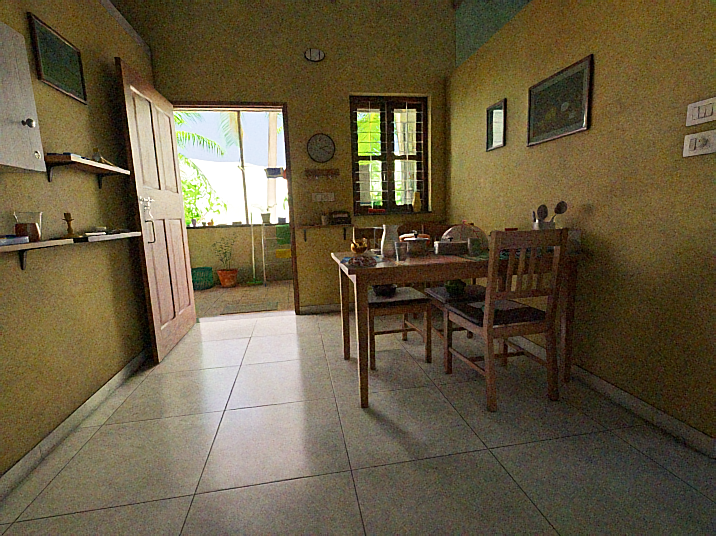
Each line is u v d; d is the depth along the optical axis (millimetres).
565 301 2046
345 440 1651
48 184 1749
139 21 3147
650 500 1257
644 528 1150
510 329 1863
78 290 1934
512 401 1930
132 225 2625
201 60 3272
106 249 2245
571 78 2042
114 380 2226
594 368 2017
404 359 2529
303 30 3381
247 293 4904
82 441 1716
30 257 1601
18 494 1393
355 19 3445
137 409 1989
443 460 1495
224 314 3881
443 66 3651
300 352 2728
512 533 1149
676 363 1572
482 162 3062
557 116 2166
